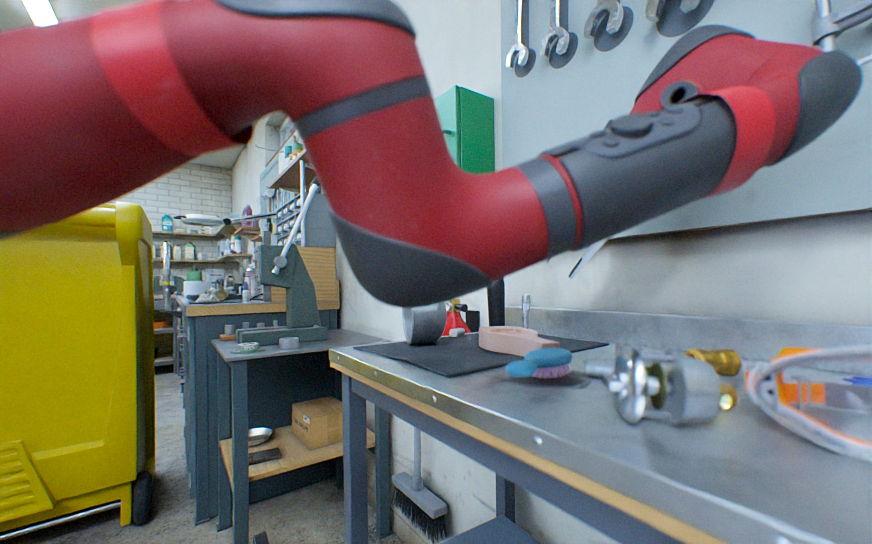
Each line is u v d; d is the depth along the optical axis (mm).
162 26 214
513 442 331
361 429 703
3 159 226
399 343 742
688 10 590
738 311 590
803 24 508
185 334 1875
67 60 213
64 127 223
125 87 218
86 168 242
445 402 412
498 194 297
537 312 876
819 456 260
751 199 548
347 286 1870
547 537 894
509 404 373
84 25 218
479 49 1066
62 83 215
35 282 1385
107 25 214
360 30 231
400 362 579
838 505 205
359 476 700
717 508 209
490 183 304
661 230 647
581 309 813
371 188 258
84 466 1450
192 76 222
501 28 948
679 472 237
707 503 212
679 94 516
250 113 260
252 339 1352
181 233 4639
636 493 244
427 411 445
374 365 559
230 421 1639
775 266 554
